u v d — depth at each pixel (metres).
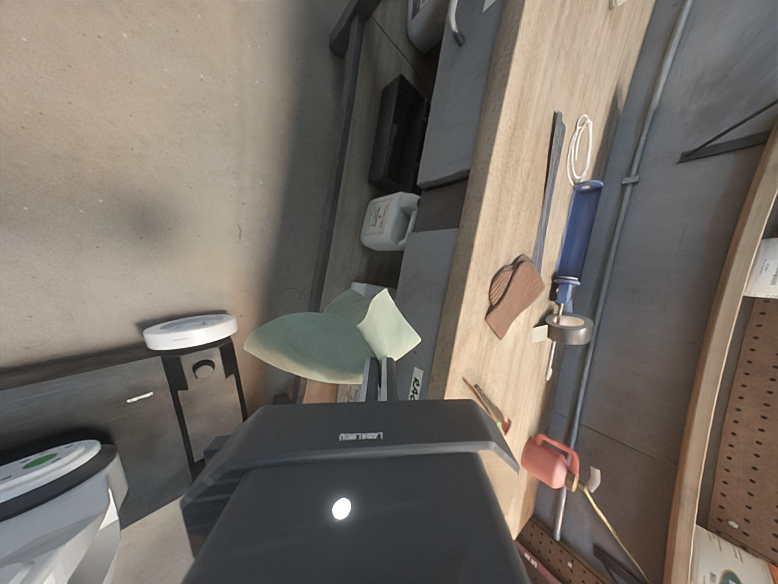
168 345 0.687
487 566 0.061
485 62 0.397
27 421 0.589
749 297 0.559
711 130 0.630
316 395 0.960
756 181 0.511
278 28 0.898
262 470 0.077
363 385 0.133
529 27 0.361
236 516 0.067
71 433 0.626
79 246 0.689
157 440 0.718
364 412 0.098
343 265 0.951
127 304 0.752
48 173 0.652
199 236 0.826
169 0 0.741
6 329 0.652
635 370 0.662
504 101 0.351
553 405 0.787
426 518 0.069
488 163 0.356
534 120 0.416
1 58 0.614
